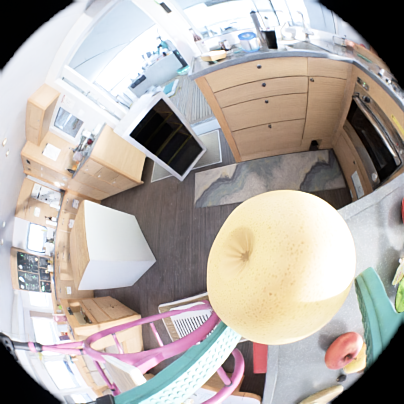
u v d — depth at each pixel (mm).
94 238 943
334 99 366
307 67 282
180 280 1200
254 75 448
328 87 318
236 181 1211
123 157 1589
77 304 1037
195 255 1207
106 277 1022
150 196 1740
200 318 747
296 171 950
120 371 128
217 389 358
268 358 98
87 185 1829
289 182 965
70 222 1902
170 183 1622
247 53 374
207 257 1147
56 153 1237
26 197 1153
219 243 69
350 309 67
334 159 762
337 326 69
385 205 68
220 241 69
